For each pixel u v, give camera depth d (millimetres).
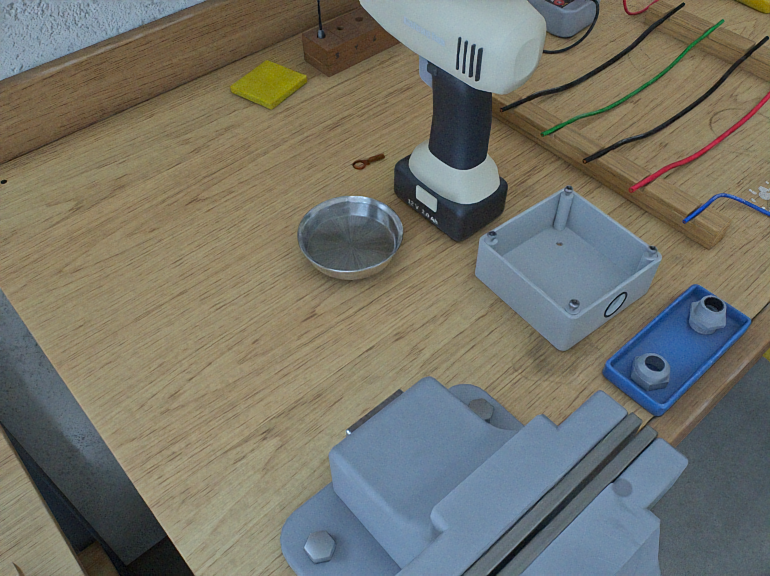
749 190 625
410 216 607
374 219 588
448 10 454
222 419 480
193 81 740
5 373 826
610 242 558
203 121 695
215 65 748
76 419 956
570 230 591
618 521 305
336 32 742
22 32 616
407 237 591
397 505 360
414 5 472
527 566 293
